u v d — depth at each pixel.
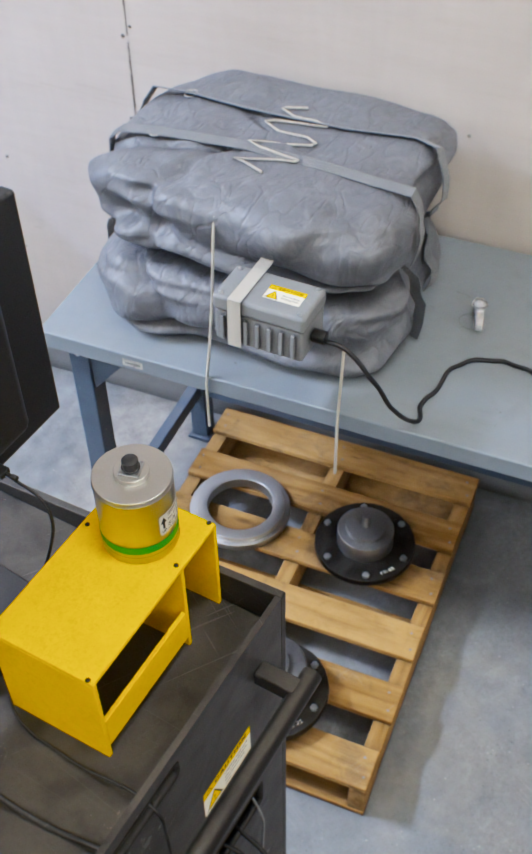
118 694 1.268
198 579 1.344
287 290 1.853
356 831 2.301
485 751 2.428
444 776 2.387
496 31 2.100
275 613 1.293
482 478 2.954
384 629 2.516
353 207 1.891
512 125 2.220
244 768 1.212
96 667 1.117
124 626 1.152
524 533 2.872
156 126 2.082
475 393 2.064
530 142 2.230
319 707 2.323
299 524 2.902
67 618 1.161
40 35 2.529
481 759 2.415
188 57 2.412
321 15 2.219
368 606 2.692
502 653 2.610
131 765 1.204
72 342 2.194
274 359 2.081
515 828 2.302
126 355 2.156
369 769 2.269
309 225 1.861
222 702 1.235
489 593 2.735
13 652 1.153
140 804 1.116
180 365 2.129
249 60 2.357
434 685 2.549
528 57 2.110
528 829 2.300
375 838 2.290
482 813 2.326
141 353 2.156
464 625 2.668
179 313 2.091
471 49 2.144
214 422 3.181
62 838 1.146
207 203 1.917
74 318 2.236
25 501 1.481
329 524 2.691
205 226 1.931
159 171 1.988
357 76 2.281
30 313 1.265
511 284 2.302
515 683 2.551
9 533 1.442
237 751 1.358
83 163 2.748
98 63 2.519
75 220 2.897
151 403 3.241
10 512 1.469
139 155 2.029
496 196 2.347
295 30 2.265
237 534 2.676
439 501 2.934
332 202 1.898
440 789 2.366
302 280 1.952
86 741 1.217
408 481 2.843
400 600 2.723
